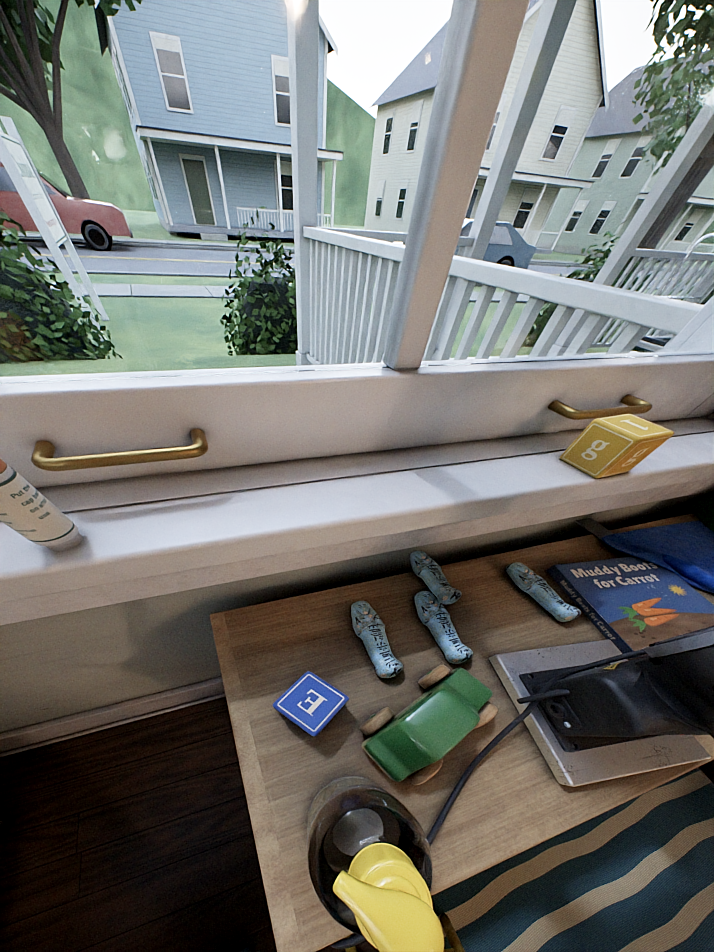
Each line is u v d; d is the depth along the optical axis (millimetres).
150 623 381
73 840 632
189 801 683
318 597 355
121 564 186
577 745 250
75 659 413
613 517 508
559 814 237
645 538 453
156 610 357
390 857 121
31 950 539
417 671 304
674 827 695
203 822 661
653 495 425
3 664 369
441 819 227
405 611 349
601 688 213
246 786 237
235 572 299
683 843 677
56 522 166
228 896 593
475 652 321
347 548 318
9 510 147
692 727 192
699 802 727
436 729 217
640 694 203
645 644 321
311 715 234
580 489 269
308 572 378
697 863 657
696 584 395
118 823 653
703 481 431
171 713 796
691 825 699
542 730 259
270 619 333
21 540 185
